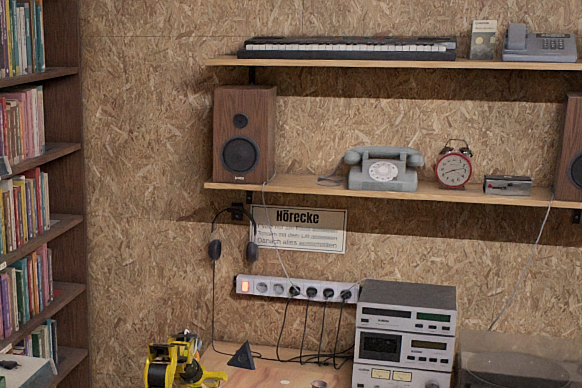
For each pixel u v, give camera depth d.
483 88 2.570
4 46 2.476
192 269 3.043
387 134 2.698
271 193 2.872
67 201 3.083
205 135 2.883
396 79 2.640
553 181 2.547
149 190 3.005
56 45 2.920
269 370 2.827
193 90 2.850
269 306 2.994
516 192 2.469
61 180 3.066
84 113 2.995
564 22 2.449
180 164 2.941
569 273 2.650
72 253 3.140
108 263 3.140
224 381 2.509
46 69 2.801
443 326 2.488
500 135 2.594
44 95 2.989
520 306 2.727
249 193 2.890
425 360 2.535
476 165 2.642
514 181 2.462
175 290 3.088
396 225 2.774
